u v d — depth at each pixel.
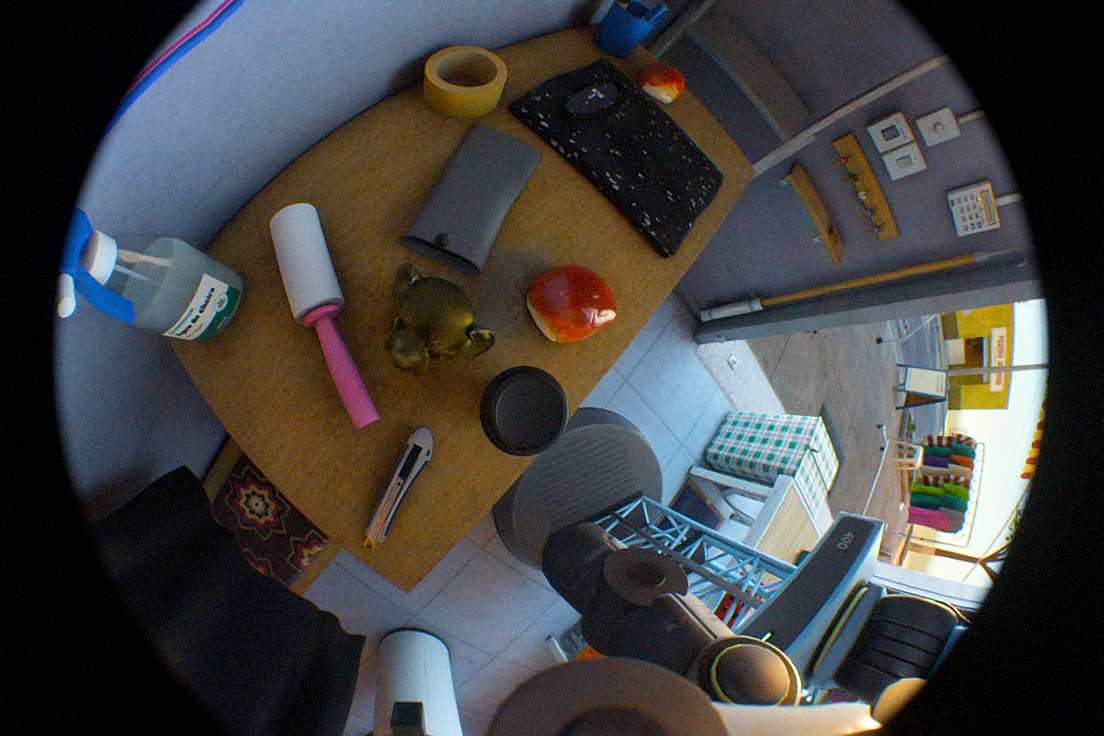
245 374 0.237
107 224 0.077
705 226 0.441
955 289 0.404
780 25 0.382
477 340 0.264
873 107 0.369
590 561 0.082
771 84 0.487
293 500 0.245
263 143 0.201
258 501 0.548
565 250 0.359
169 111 0.080
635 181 0.382
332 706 0.194
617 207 0.382
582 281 0.306
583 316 0.301
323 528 0.253
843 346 2.195
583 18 0.387
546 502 0.906
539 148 0.357
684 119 0.457
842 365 2.166
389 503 0.273
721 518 1.530
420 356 0.252
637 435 1.021
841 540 0.276
